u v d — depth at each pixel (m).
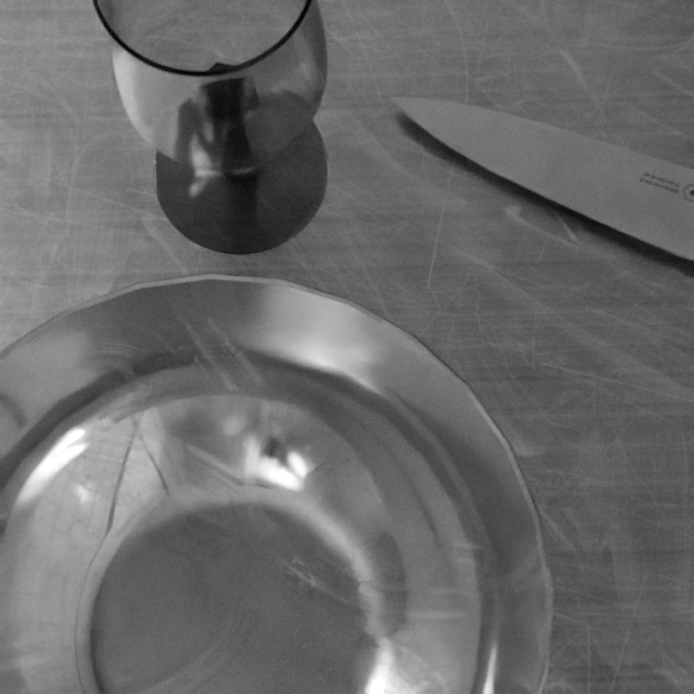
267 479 0.727
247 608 0.716
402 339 0.653
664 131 0.772
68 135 0.777
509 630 0.658
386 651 0.708
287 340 0.690
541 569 0.627
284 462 0.723
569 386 0.743
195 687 0.708
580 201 0.755
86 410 0.703
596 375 0.744
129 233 0.764
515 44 0.785
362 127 0.775
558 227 0.761
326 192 0.768
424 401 0.674
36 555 0.706
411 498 0.704
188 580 0.720
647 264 0.756
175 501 0.727
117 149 0.775
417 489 0.702
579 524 0.727
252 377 0.709
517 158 0.761
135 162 0.773
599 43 0.784
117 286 0.758
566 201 0.756
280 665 0.710
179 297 0.666
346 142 0.774
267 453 0.723
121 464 0.717
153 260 0.761
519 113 0.776
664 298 0.752
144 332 0.682
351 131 0.775
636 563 0.722
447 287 0.755
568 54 0.783
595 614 0.717
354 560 0.720
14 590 0.699
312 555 0.721
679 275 0.755
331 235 0.762
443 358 0.747
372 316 0.653
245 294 0.665
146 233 0.764
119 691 0.708
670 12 0.787
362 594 0.717
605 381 0.743
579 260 0.757
